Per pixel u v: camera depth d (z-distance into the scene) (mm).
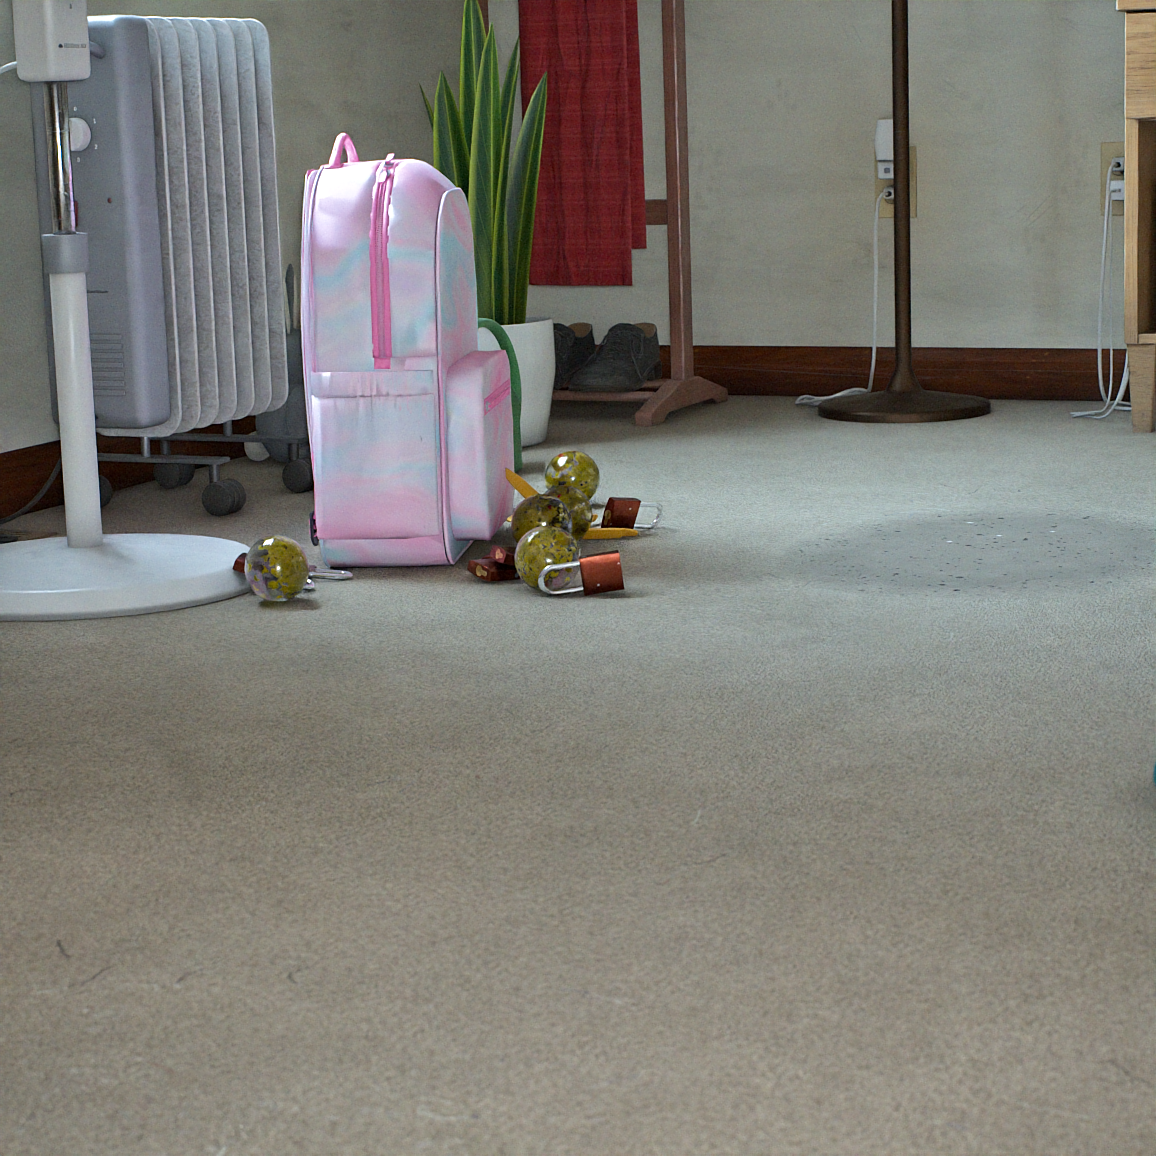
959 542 3014
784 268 4468
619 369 4249
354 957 1629
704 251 4519
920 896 1714
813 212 4431
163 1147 1342
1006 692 2275
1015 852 1804
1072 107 4231
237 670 2464
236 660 2508
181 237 3377
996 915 1670
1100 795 1940
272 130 3553
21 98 3432
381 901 1741
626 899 1728
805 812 1920
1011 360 4330
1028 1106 1358
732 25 4430
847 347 4444
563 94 4138
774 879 1761
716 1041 1465
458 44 4567
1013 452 3731
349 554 2947
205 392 3455
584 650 2502
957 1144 1313
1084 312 4281
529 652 2501
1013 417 4115
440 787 2023
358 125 4256
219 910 1733
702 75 4466
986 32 4265
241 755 2142
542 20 4140
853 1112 1358
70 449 2881
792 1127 1341
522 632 2595
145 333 3289
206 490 3380
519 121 4612
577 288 4624
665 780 2022
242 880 1798
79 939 1682
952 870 1768
